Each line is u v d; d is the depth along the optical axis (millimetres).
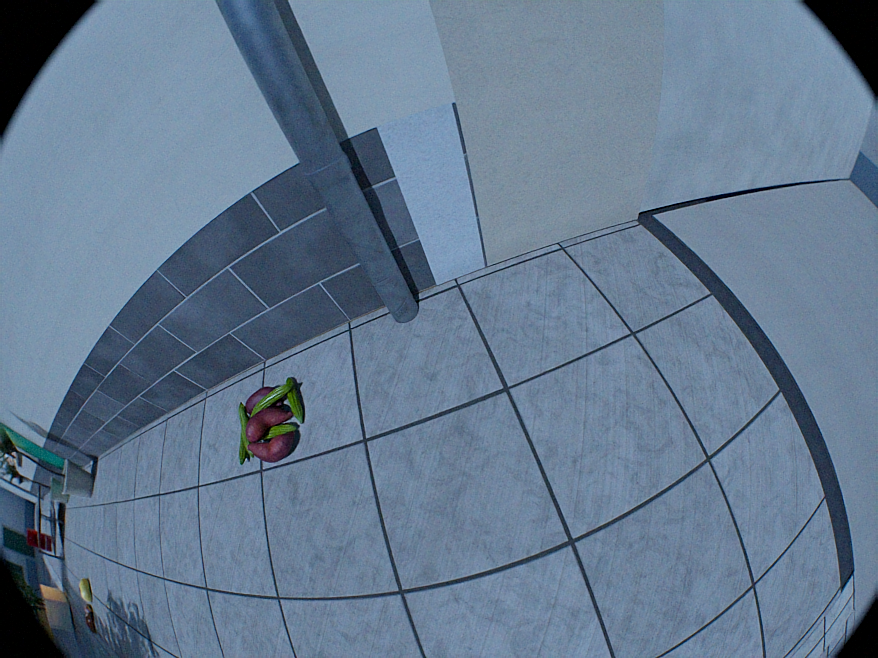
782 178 845
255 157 440
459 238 817
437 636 419
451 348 807
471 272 947
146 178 327
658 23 282
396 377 797
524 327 787
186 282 588
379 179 598
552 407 652
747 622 195
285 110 328
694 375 586
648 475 508
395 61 378
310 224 630
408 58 378
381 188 620
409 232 751
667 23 284
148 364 724
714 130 608
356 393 800
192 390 938
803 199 791
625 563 421
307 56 312
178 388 893
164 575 530
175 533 636
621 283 789
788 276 612
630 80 458
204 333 751
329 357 895
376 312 949
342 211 535
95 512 746
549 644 362
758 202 855
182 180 388
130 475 840
